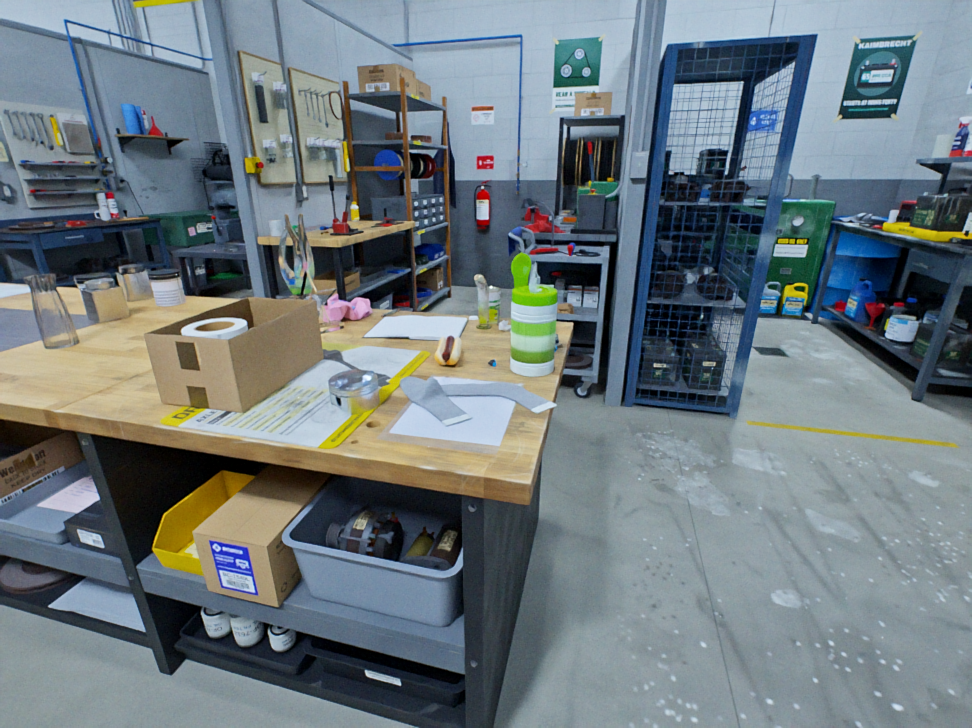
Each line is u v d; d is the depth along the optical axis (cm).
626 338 262.3
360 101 398.2
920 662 131.8
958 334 276.5
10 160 387.2
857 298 368.2
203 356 96.1
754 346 370.5
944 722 117.4
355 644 104.3
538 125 493.3
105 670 130.9
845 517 187.2
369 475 84.8
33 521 130.7
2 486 131.0
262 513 108.3
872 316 355.4
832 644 136.9
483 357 129.2
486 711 104.3
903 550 170.7
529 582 158.3
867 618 144.8
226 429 92.8
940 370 279.9
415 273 418.6
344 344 139.0
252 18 283.2
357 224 372.3
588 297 289.9
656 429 252.2
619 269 250.7
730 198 242.0
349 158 394.3
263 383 104.6
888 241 322.0
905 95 411.3
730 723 117.4
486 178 525.0
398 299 464.0
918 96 409.4
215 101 575.2
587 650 135.6
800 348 366.9
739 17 421.9
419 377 116.7
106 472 106.8
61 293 202.5
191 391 100.2
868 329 353.4
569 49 462.9
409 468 81.9
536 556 169.0
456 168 529.6
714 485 206.8
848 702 121.9
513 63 479.7
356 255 412.7
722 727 116.6
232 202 556.4
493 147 512.0
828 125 432.0
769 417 263.9
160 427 94.6
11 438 157.4
